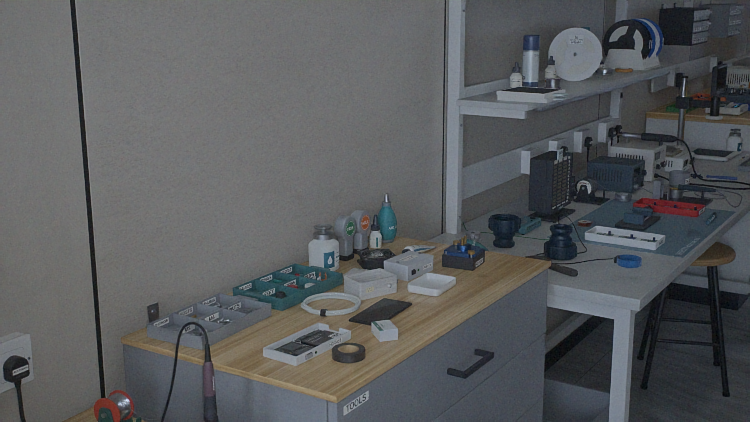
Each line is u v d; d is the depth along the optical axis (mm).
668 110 4460
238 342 1766
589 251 2703
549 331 3786
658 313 3576
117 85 1750
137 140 1808
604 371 3777
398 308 1926
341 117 2372
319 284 2025
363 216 2303
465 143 2962
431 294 2012
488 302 1990
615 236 2835
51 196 1657
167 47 1844
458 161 2835
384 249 2266
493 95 2863
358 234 2312
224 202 2040
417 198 2749
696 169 3844
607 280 2445
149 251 1871
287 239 2246
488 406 2067
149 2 1791
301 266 2152
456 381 1916
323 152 2325
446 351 1861
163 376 1757
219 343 1761
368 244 2410
